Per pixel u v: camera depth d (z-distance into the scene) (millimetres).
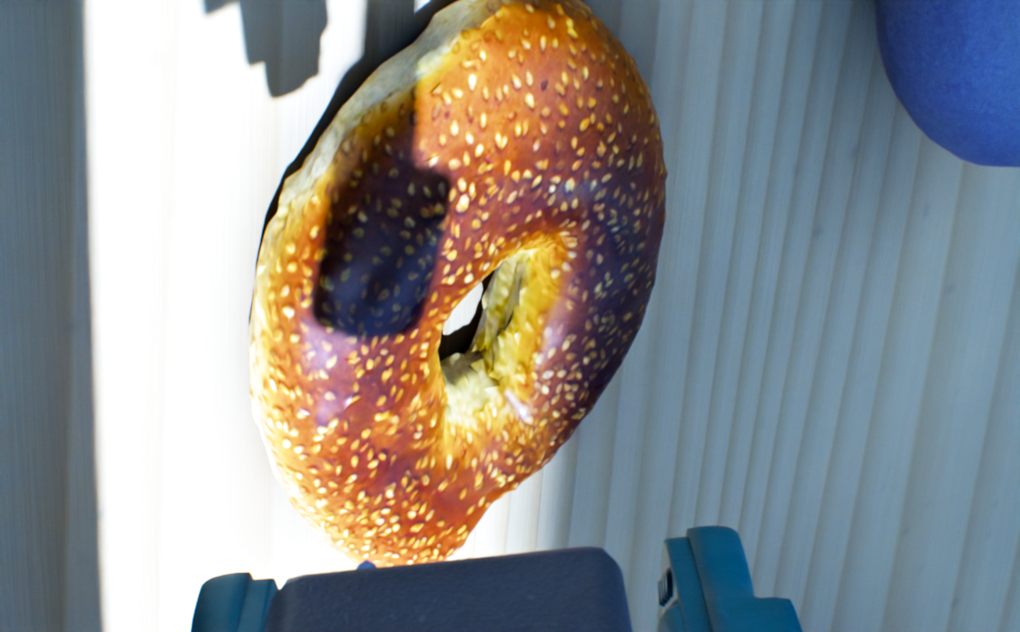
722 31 439
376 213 369
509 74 374
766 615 230
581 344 413
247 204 383
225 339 393
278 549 425
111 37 350
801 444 518
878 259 505
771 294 486
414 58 377
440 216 371
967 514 580
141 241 372
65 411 378
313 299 373
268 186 384
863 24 465
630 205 400
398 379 387
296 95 379
